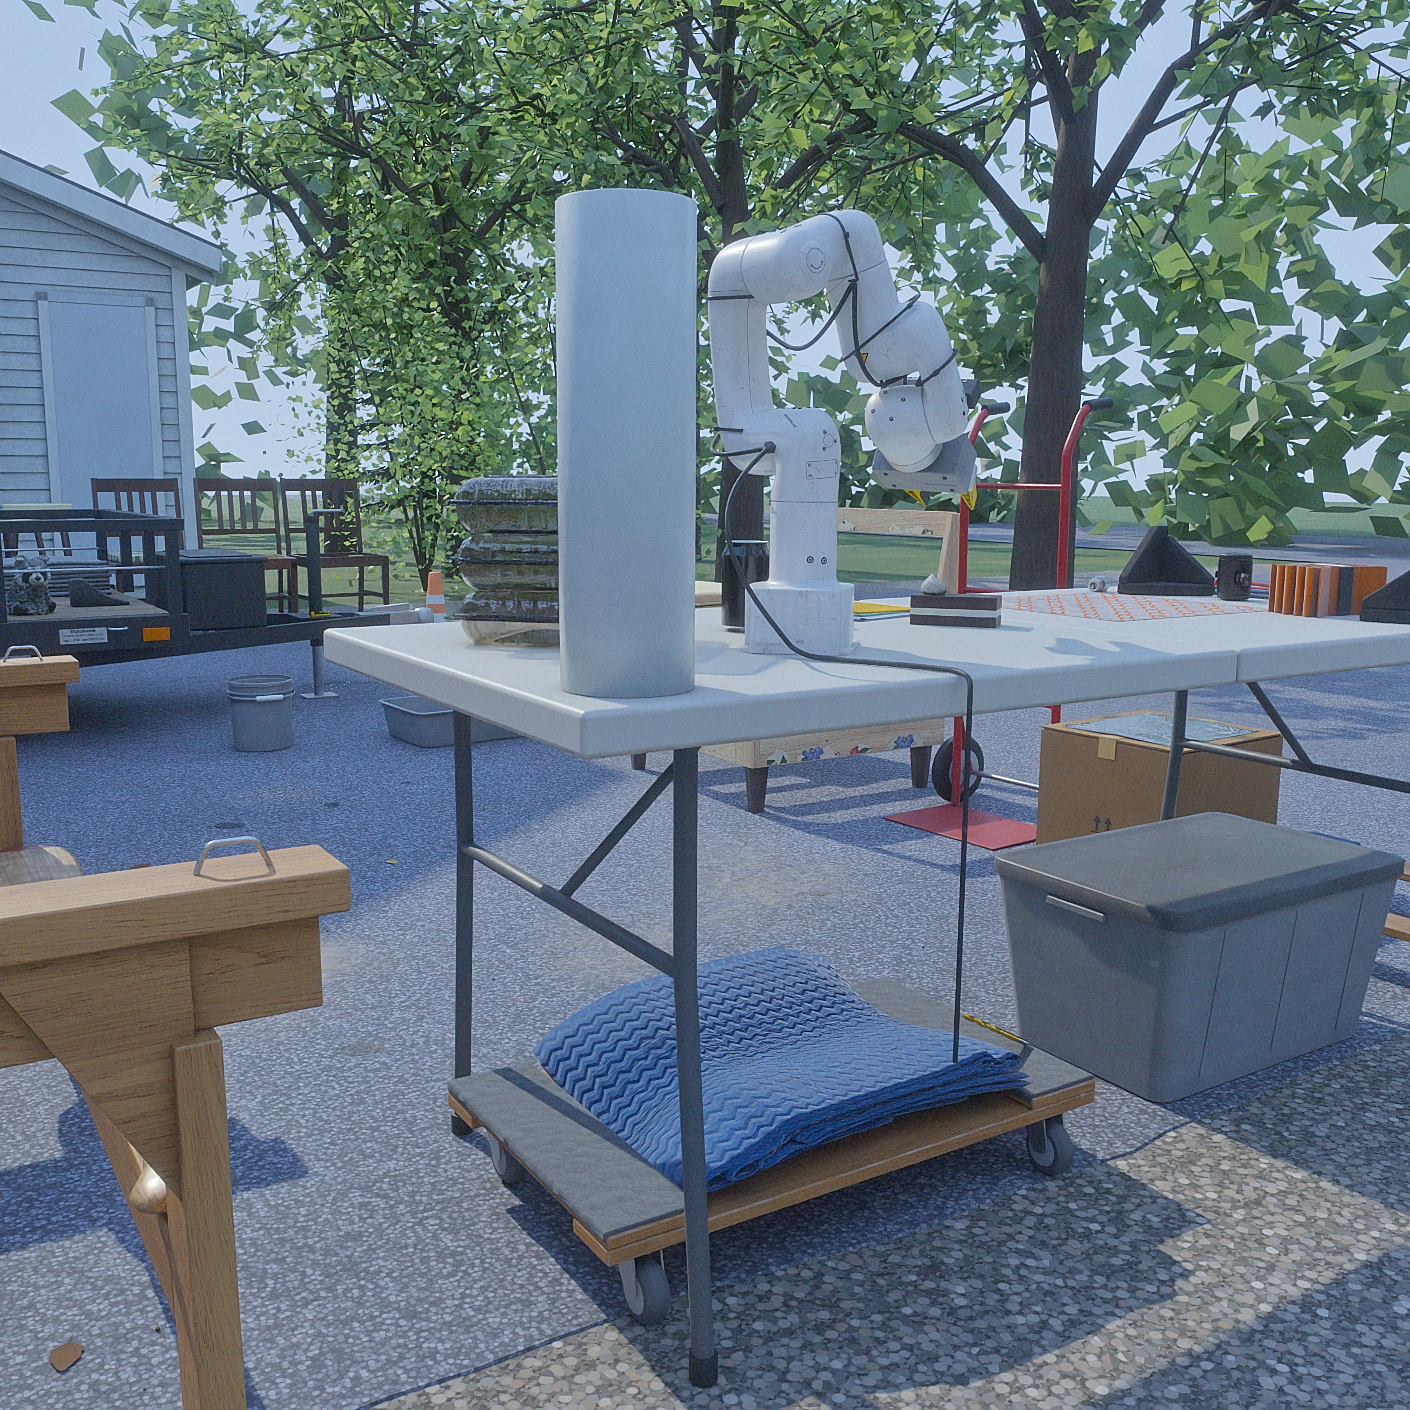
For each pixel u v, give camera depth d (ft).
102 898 3.453
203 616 17.408
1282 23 20.371
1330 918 7.223
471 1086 6.029
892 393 5.467
